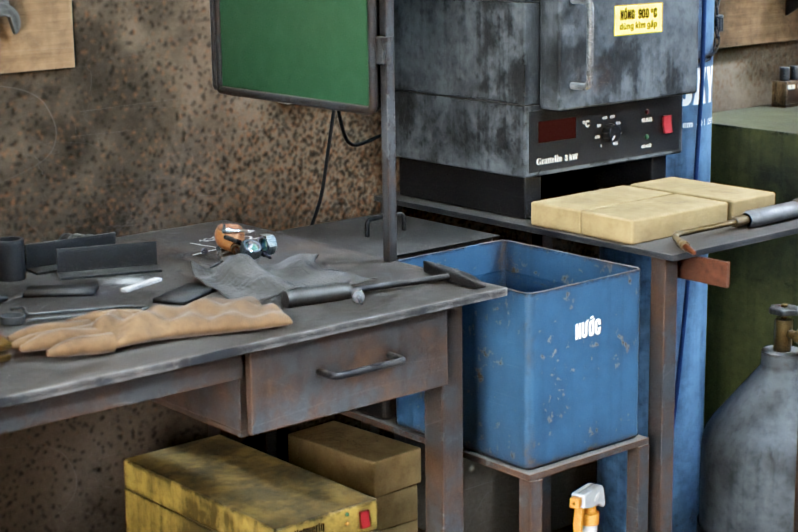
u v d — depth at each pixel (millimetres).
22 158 2708
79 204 2788
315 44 2612
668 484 2710
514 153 2856
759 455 3164
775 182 3475
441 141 2994
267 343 2147
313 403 2255
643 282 3377
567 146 2899
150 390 2104
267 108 3001
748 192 2891
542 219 2820
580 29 2806
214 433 2912
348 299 2350
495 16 2842
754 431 3186
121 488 2927
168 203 2899
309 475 2659
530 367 2481
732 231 2770
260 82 2738
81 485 2874
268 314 2191
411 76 3030
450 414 2444
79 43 2741
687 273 2656
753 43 3796
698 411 3474
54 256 2577
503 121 2865
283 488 2603
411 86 3034
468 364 2578
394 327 2327
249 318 2180
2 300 2343
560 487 3654
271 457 2746
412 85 3031
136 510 2741
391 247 2574
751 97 3866
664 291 2631
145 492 2710
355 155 3146
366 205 3182
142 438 2939
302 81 2652
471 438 2599
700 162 3352
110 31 2774
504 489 3543
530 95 2825
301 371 2234
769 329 3544
